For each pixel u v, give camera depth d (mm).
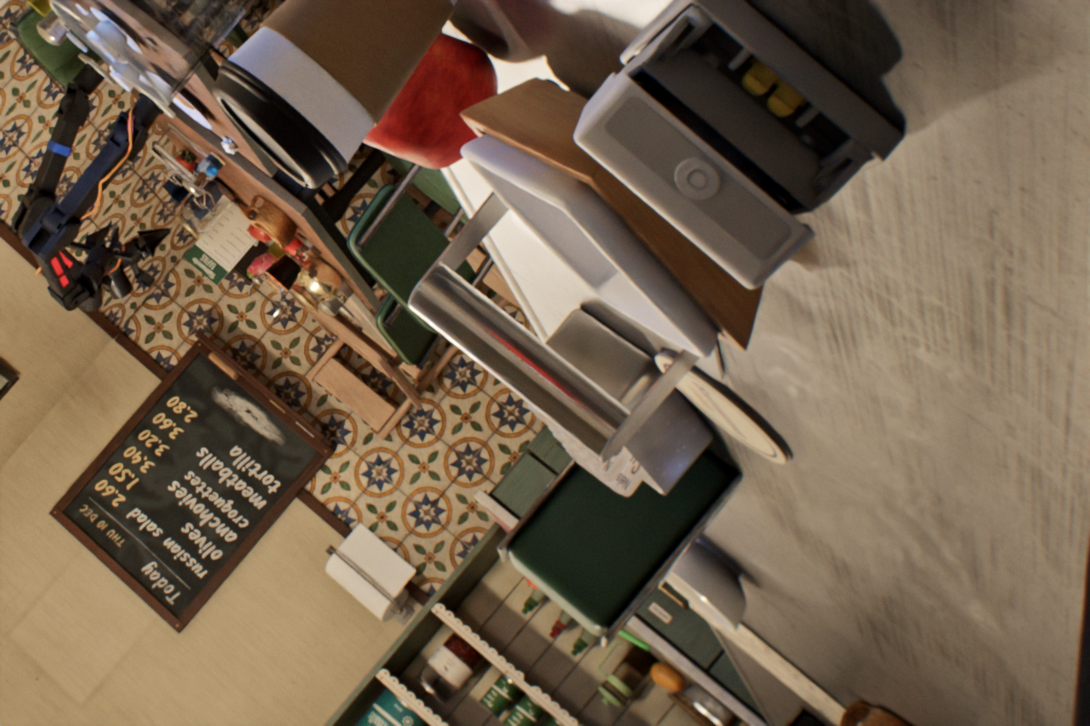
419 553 7480
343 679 7416
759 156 793
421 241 4969
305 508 7639
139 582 7693
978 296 858
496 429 7542
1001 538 1173
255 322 7907
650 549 1606
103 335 7980
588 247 1085
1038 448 976
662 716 7072
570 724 6954
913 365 1012
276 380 7816
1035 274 789
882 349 1028
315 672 7450
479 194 1437
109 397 7970
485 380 7606
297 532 7620
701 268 1013
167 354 7961
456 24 1101
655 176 779
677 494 1611
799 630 2111
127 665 7637
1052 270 773
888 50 713
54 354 7815
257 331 7894
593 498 1619
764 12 767
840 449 1282
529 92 1041
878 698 2106
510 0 992
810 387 1204
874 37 712
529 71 1074
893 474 1235
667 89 796
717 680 6651
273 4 7528
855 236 910
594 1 901
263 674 7496
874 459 1238
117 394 7965
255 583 7604
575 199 980
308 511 7633
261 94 965
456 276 1324
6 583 7854
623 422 1269
